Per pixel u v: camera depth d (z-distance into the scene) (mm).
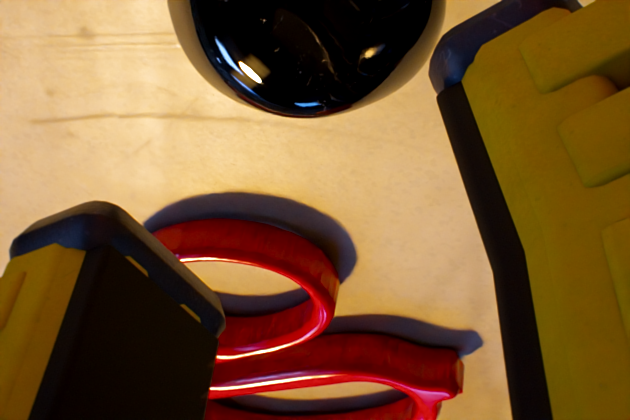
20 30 157
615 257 59
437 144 161
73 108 169
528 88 74
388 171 168
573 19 76
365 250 186
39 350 87
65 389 84
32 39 159
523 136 71
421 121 157
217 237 180
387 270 189
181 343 99
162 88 162
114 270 93
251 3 114
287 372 207
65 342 87
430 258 184
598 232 62
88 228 95
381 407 225
